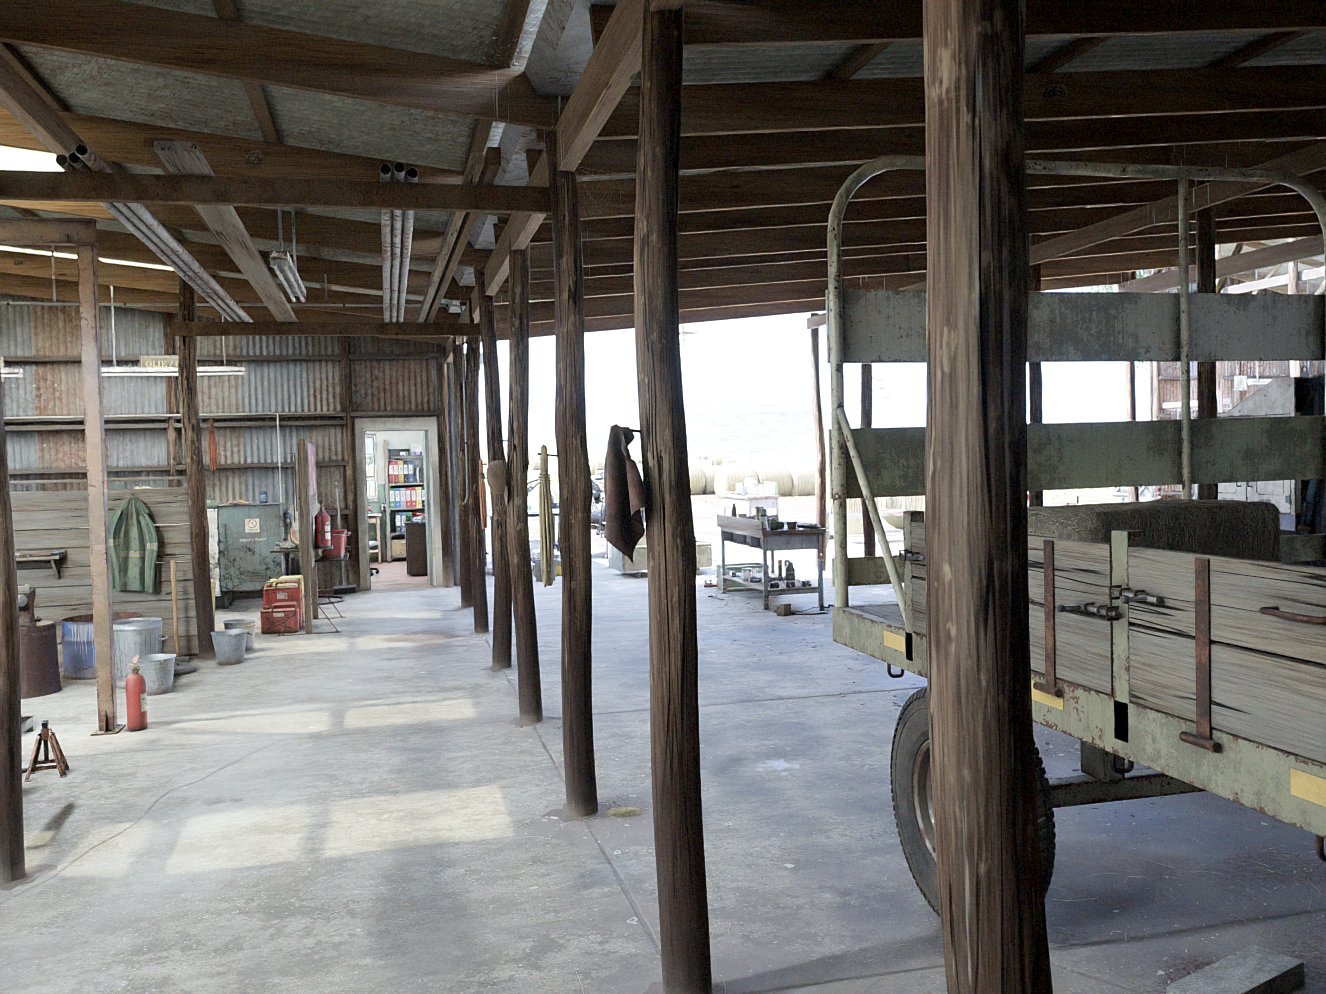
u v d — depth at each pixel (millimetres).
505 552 8619
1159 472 4653
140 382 13486
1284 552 4808
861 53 5117
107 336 13395
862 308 4325
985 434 1426
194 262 6723
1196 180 7738
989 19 1412
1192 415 22751
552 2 4173
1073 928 3736
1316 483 9355
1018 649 1450
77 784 5773
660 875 3259
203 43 4652
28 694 8012
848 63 5261
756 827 4831
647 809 5117
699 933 3250
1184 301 4611
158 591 9360
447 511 14245
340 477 14056
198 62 4650
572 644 5011
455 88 4895
